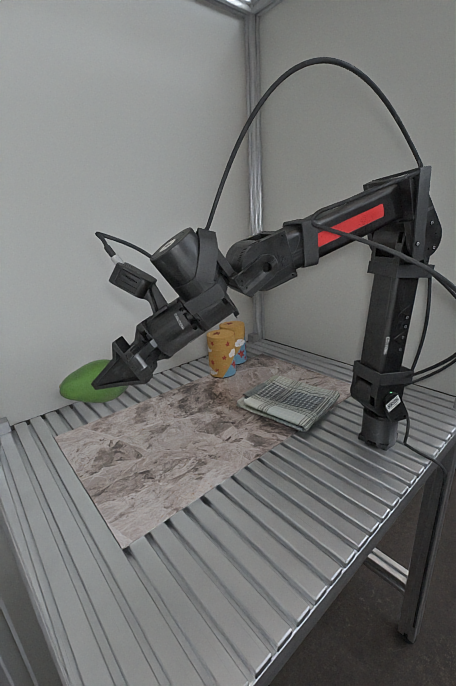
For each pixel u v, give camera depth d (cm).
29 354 72.8
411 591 92.6
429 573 88.2
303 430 64.9
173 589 38.8
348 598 111.2
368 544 44.9
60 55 64.6
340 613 107.1
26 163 64.9
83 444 65.5
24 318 70.6
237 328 94.5
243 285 39.3
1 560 13.5
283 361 98.8
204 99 86.3
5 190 63.7
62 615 36.8
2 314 67.9
